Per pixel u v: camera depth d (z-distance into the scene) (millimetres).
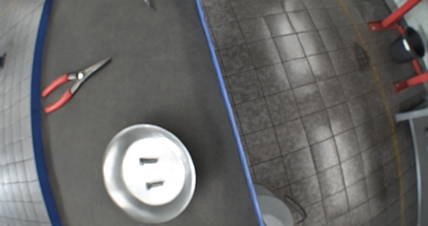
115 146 262
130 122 300
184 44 327
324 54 1232
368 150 1097
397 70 1222
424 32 1035
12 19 1374
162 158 280
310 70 1206
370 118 1142
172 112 303
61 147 288
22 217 933
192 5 344
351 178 1062
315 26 1279
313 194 1048
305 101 1165
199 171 286
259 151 1105
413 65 1239
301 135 1123
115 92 310
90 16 344
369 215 998
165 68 318
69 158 285
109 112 303
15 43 1288
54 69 320
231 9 1295
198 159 289
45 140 290
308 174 1075
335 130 1127
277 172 1079
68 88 311
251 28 1263
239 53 1225
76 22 343
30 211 959
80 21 343
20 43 1283
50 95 309
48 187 265
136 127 260
